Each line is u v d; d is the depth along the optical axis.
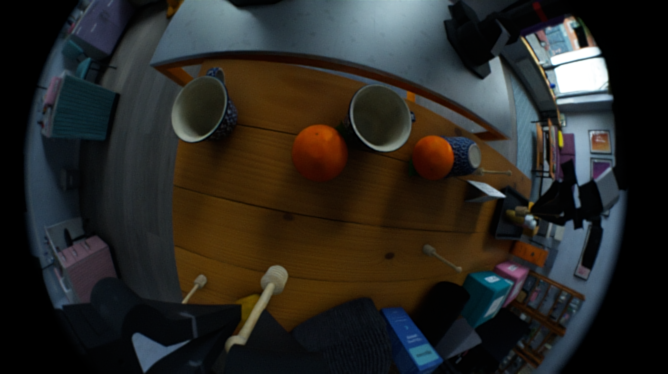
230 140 0.256
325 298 0.304
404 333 0.243
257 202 0.271
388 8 0.259
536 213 0.144
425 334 0.280
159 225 0.915
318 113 0.273
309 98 0.268
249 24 0.226
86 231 0.625
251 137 0.261
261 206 0.273
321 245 0.293
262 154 0.266
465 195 0.335
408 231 0.316
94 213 0.725
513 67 1.336
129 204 0.847
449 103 0.319
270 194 0.273
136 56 0.698
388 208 0.304
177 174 0.245
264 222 0.276
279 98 0.261
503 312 1.574
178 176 0.246
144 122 0.825
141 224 0.881
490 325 1.398
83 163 0.633
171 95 0.852
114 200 0.803
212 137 0.192
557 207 0.090
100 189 0.746
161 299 0.939
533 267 1.566
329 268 0.299
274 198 0.275
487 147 0.339
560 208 0.084
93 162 0.693
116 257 0.817
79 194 0.625
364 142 0.198
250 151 0.263
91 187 0.701
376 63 0.267
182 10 0.187
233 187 0.264
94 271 0.441
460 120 1.186
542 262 0.238
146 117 0.825
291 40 0.243
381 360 0.164
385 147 0.210
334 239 0.295
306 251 0.290
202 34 0.212
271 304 0.290
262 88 0.256
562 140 1.092
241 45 0.231
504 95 0.334
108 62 0.568
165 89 0.834
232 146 0.258
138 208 0.869
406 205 0.310
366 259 0.308
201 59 0.241
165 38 0.193
